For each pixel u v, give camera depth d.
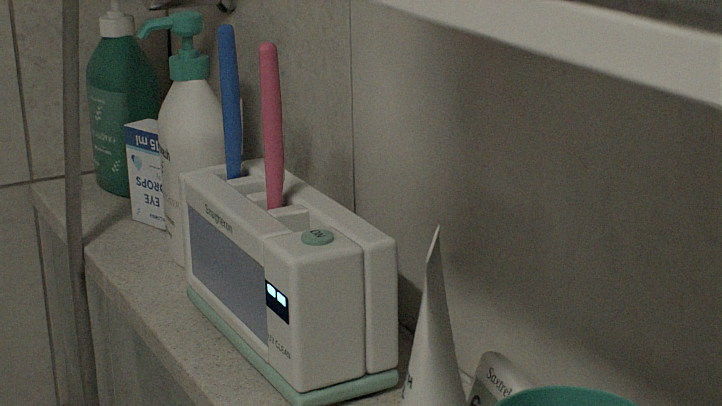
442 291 0.581
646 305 0.585
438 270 0.577
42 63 1.130
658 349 0.582
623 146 0.579
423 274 0.788
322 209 0.758
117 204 1.091
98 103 1.091
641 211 0.576
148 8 0.982
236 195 0.788
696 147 0.534
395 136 0.789
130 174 1.034
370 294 0.710
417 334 0.574
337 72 0.852
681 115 0.539
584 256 0.623
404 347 0.801
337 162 0.878
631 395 0.608
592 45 0.300
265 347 0.744
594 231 0.612
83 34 1.140
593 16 0.298
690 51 0.269
